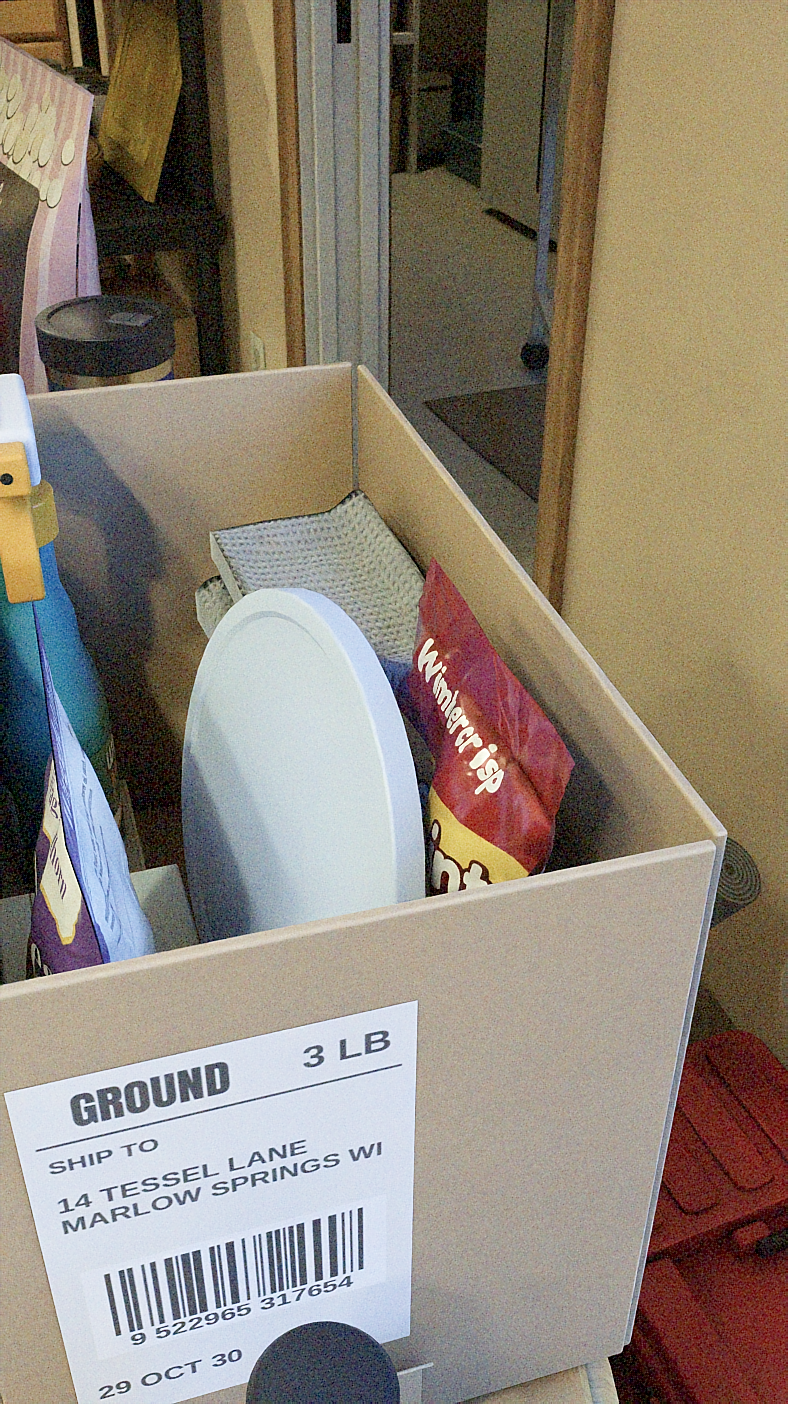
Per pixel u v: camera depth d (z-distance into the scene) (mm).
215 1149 343
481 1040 351
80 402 581
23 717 554
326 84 1958
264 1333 396
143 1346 382
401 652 487
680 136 1144
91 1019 306
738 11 1041
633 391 1299
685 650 1314
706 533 1236
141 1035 314
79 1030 307
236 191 2350
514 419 3065
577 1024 359
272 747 423
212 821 470
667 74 1142
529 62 4027
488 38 4225
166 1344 384
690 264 1170
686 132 1135
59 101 844
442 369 3342
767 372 1104
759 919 1295
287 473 628
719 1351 1034
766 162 1049
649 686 1393
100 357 784
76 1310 363
